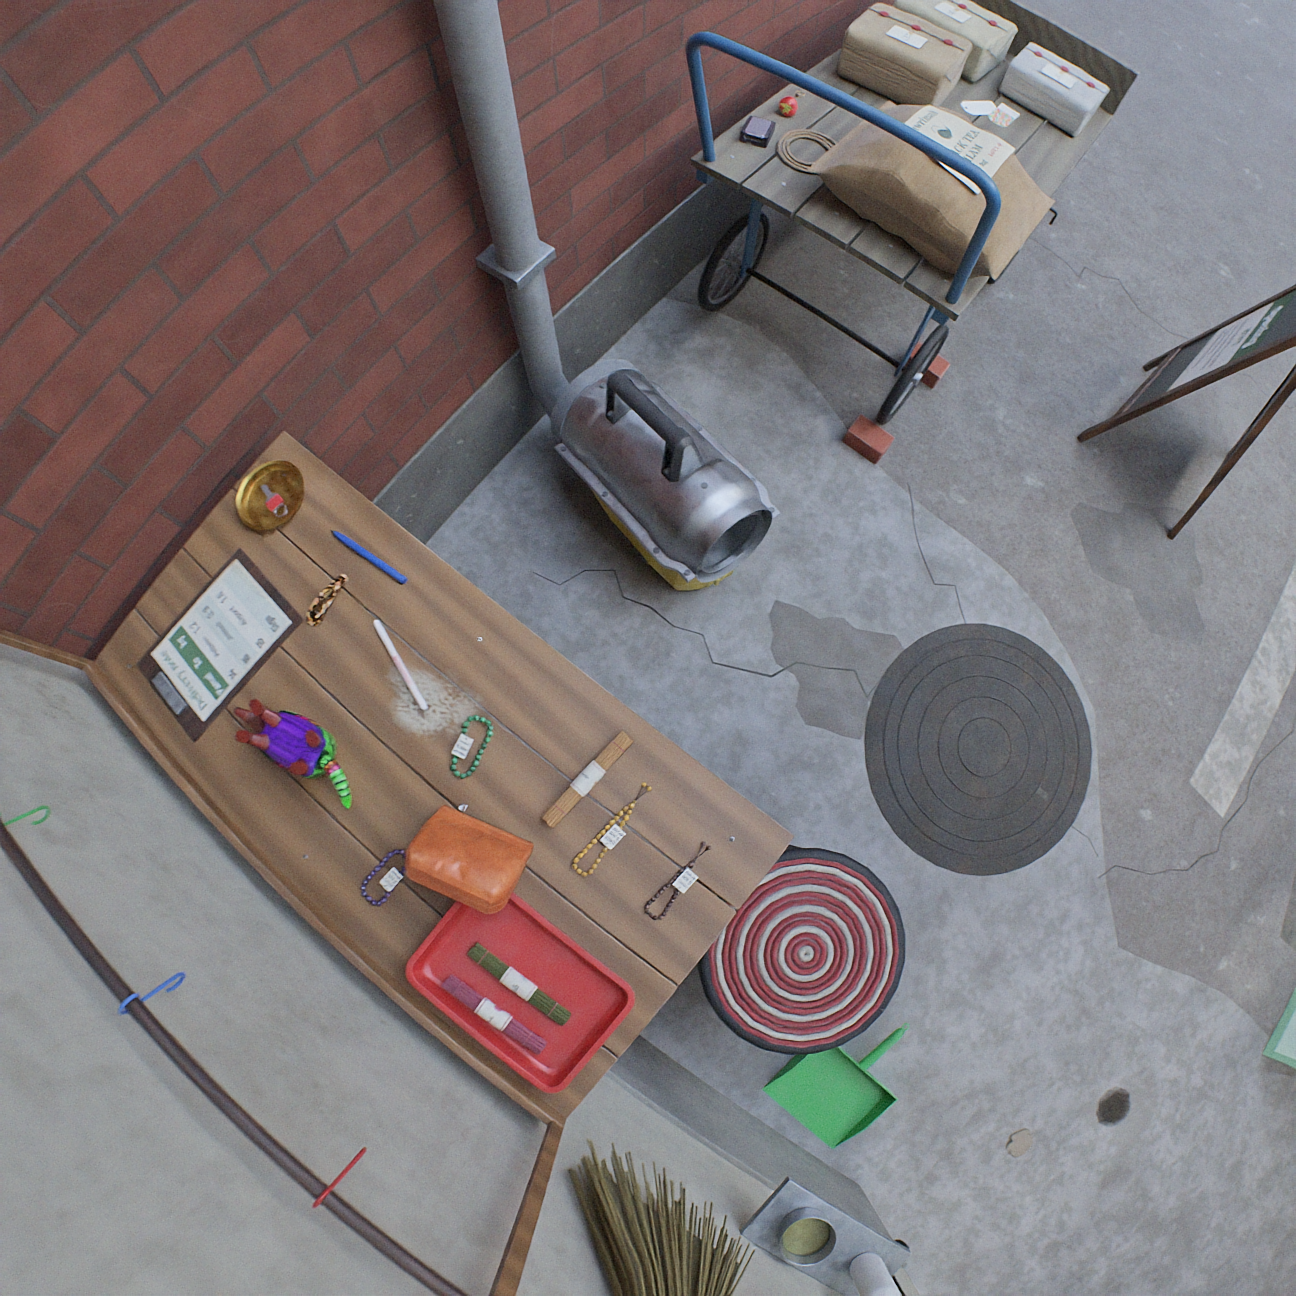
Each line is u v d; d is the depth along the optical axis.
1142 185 2.004
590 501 1.731
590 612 1.672
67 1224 0.267
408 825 0.866
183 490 0.948
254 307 0.847
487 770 0.882
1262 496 1.780
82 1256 0.257
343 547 0.942
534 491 1.735
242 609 0.918
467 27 0.691
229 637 0.909
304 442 1.121
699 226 1.734
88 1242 0.268
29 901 0.469
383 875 0.852
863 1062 1.410
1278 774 1.602
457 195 1.014
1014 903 1.537
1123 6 2.175
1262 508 1.771
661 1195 0.730
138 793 0.793
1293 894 1.527
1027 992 1.492
